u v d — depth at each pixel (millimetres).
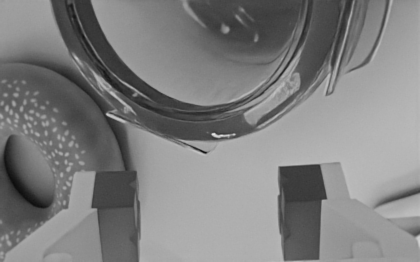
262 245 428
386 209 385
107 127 433
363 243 199
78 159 424
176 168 438
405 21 366
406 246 198
